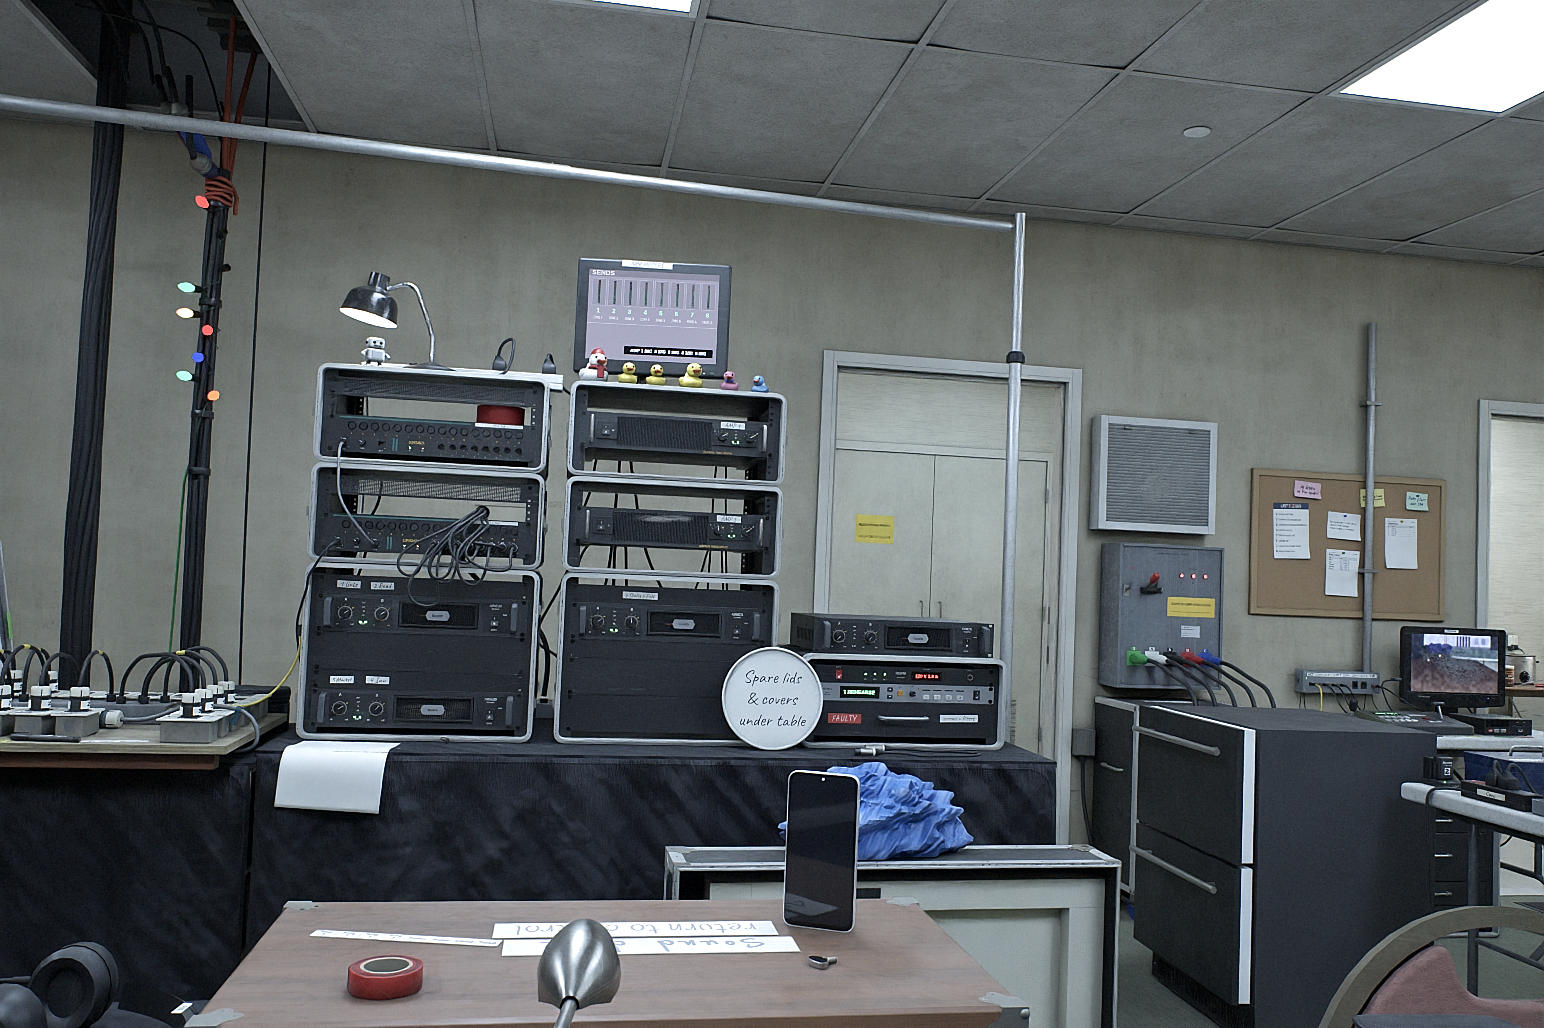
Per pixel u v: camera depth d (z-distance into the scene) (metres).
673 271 3.131
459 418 4.401
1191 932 3.438
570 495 2.925
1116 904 2.700
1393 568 5.043
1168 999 3.620
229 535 4.244
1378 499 5.043
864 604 7.640
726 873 2.662
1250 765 3.253
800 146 4.121
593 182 4.524
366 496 4.332
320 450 2.827
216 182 3.823
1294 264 5.032
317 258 4.336
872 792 2.652
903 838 2.649
